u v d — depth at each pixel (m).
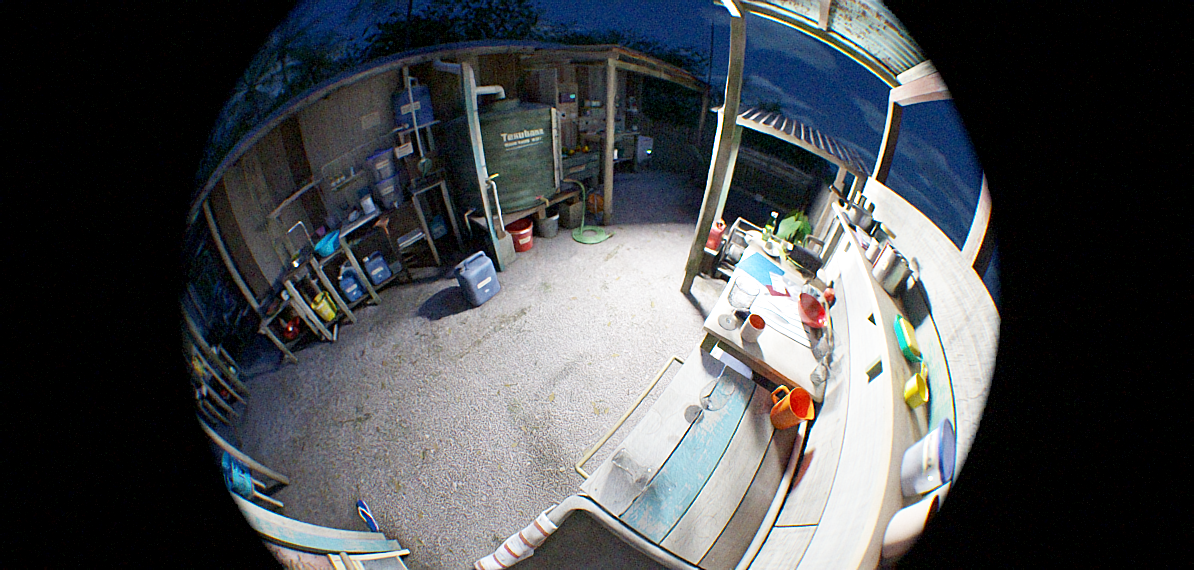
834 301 0.854
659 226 3.021
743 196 4.195
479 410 1.371
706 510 0.447
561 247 2.647
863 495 0.139
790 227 2.041
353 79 0.809
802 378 0.633
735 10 0.513
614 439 1.272
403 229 2.087
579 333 1.840
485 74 2.068
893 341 0.220
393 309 1.974
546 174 2.260
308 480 0.565
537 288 2.191
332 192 1.466
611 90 1.870
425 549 0.620
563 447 1.235
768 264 1.115
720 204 2.352
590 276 2.305
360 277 1.728
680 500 0.483
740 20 0.586
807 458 0.449
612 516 0.471
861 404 0.342
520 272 2.347
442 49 1.525
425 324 1.861
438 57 1.286
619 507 0.484
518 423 1.331
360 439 1.030
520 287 2.201
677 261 2.489
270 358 1.186
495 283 2.075
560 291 2.162
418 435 1.176
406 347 1.673
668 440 0.624
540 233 2.784
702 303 2.055
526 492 1.022
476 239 2.830
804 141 0.992
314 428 0.923
